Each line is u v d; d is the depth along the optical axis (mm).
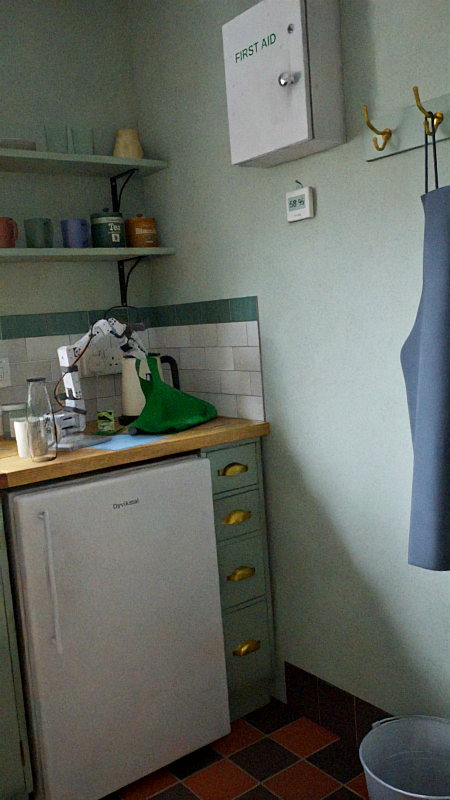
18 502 1658
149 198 2525
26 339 2310
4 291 2268
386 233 1716
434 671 1769
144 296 2570
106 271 2476
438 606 1733
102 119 2441
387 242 1717
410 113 1598
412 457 1739
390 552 1835
